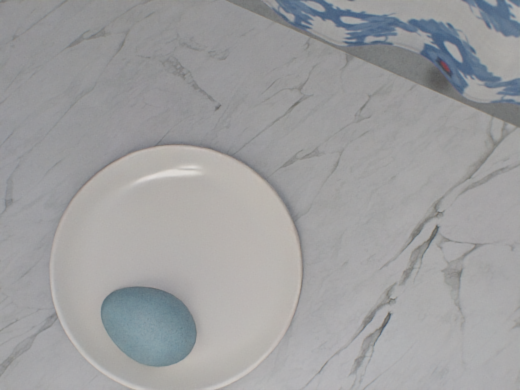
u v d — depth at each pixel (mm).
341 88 1062
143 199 1034
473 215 1041
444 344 1021
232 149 1051
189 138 1053
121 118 1056
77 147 1051
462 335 1022
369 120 1056
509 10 877
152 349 960
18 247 1034
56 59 1065
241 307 1018
